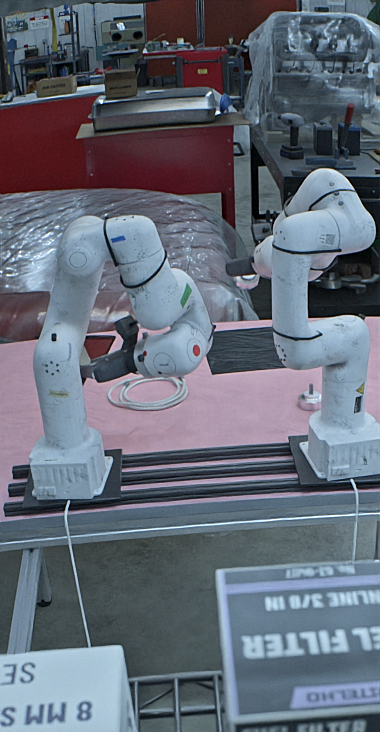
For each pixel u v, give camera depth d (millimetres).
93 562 2846
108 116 3826
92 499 1527
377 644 311
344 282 3854
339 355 1416
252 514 1602
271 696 294
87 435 1514
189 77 7401
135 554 2872
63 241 1240
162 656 2528
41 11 11968
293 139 3577
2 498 1587
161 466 1650
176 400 1845
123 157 3988
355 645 311
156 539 2928
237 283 1742
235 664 305
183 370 1406
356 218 1266
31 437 1749
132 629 2611
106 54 9950
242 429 1747
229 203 4247
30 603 2357
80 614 2663
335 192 1262
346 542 2905
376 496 1589
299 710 289
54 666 391
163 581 2769
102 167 4014
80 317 1449
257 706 291
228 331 2114
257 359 1988
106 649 399
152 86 13130
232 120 4019
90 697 377
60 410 1442
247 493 1570
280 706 291
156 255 1270
